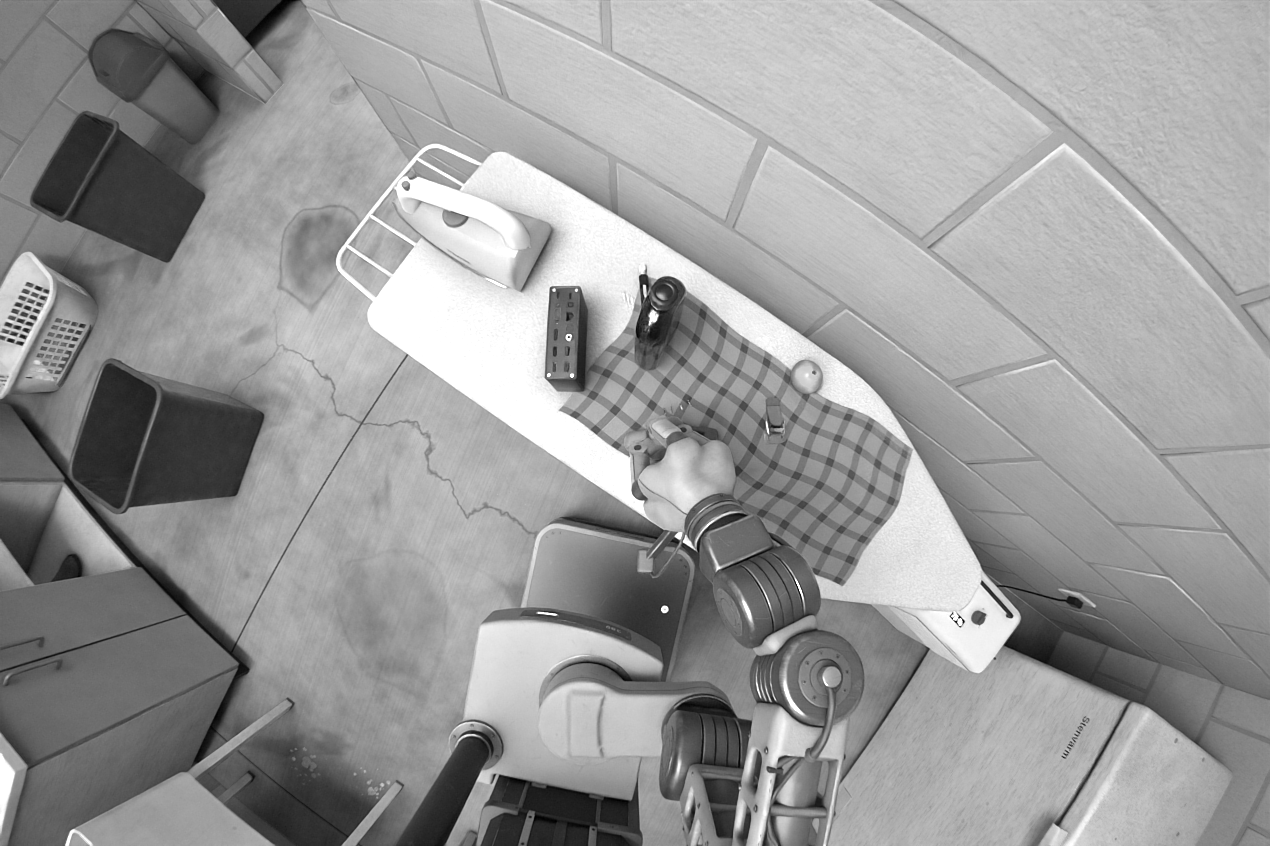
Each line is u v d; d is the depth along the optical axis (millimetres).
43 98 1119
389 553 1541
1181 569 695
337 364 1584
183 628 1320
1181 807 758
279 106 1657
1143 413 487
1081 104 274
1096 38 229
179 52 1498
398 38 723
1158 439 500
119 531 1475
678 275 762
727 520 436
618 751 642
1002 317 537
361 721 1482
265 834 1362
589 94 626
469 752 643
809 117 459
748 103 489
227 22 1287
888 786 1315
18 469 1212
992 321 555
